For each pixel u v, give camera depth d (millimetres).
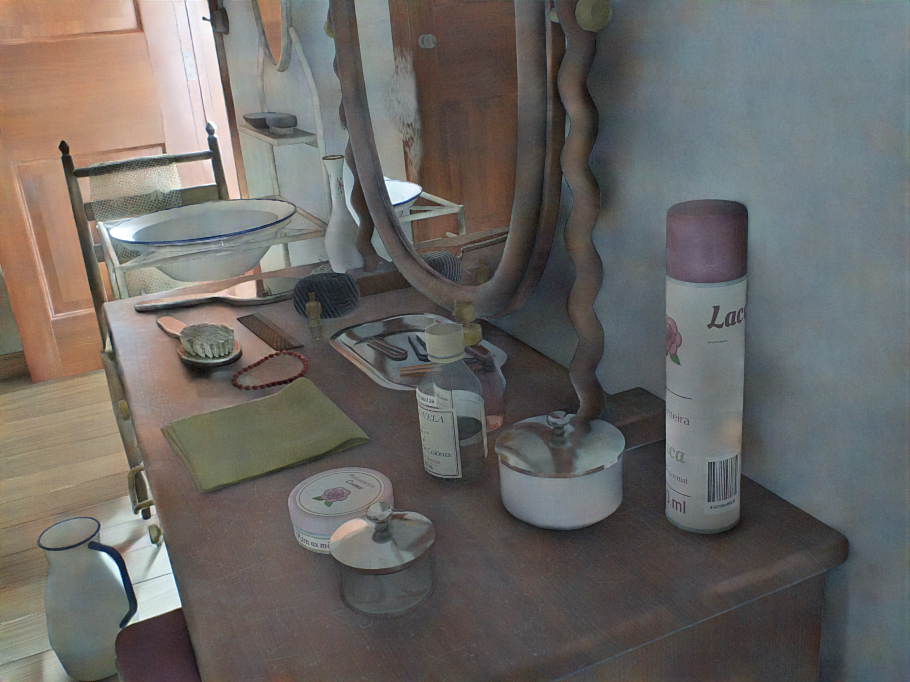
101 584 1642
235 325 1187
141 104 3051
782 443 705
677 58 720
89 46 2937
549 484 642
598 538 651
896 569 625
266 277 1401
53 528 1668
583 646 549
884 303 585
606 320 908
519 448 668
